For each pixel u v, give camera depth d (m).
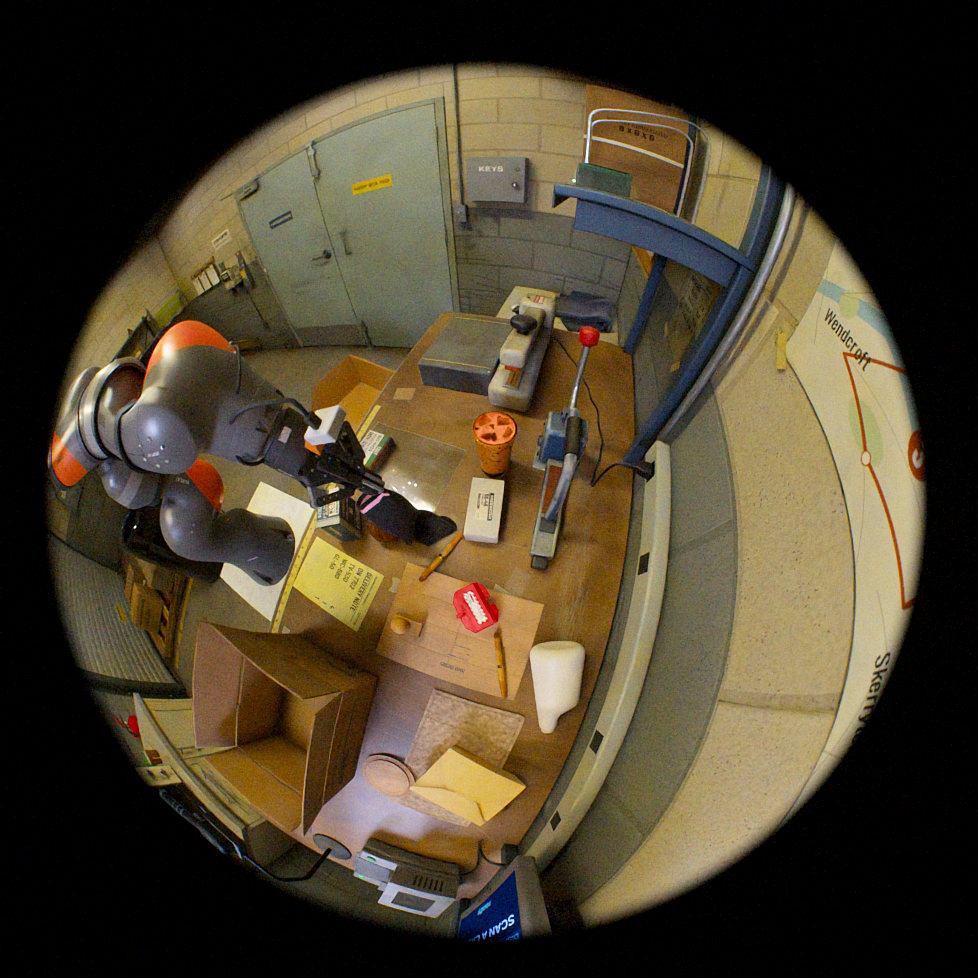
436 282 1.518
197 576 1.210
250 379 0.205
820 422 0.117
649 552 0.402
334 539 0.611
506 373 0.696
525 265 1.279
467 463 0.683
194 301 1.548
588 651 0.506
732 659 0.182
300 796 0.226
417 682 0.489
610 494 0.644
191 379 0.137
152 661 0.835
